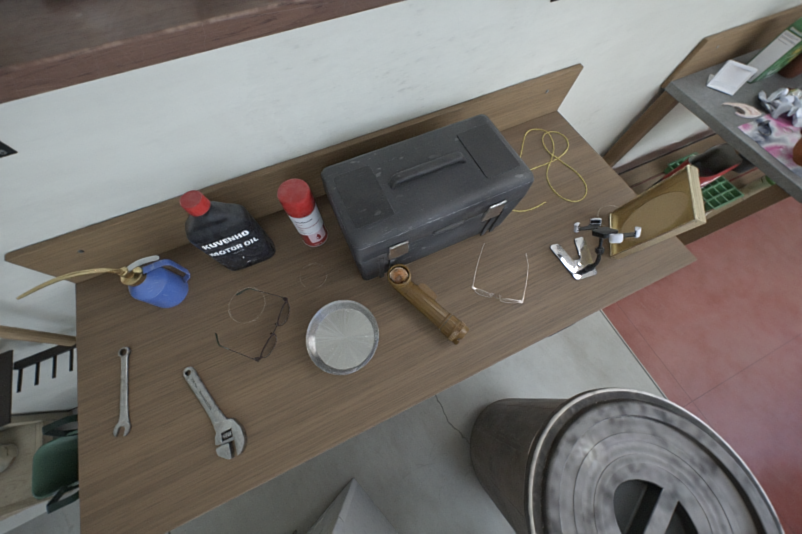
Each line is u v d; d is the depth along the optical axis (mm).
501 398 1344
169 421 545
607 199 746
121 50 229
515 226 713
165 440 533
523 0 544
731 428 1299
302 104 536
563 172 780
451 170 555
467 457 1253
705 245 1659
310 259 677
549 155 803
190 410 553
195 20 235
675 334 1461
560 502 597
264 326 616
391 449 1263
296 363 587
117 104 418
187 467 517
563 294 645
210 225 512
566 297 643
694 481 611
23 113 383
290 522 1164
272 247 660
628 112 1126
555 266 672
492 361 589
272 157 609
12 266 571
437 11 495
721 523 584
